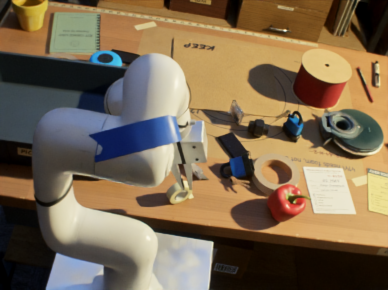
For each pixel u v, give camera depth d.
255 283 1.737
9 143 1.065
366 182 1.254
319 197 1.197
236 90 1.404
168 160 0.603
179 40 1.518
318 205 1.180
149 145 0.584
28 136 1.188
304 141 1.317
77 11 1.554
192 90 1.377
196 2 2.872
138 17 1.575
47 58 1.238
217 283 1.717
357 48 2.965
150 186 0.611
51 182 0.629
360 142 1.291
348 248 1.143
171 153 0.607
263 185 1.171
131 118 0.587
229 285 1.718
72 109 0.609
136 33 1.519
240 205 1.151
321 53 1.410
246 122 1.332
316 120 1.379
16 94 1.273
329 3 2.712
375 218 1.182
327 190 1.215
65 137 0.584
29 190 1.092
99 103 1.294
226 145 1.255
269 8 2.767
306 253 1.843
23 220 1.221
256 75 1.461
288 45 1.594
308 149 1.300
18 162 1.120
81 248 0.726
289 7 2.752
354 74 1.548
